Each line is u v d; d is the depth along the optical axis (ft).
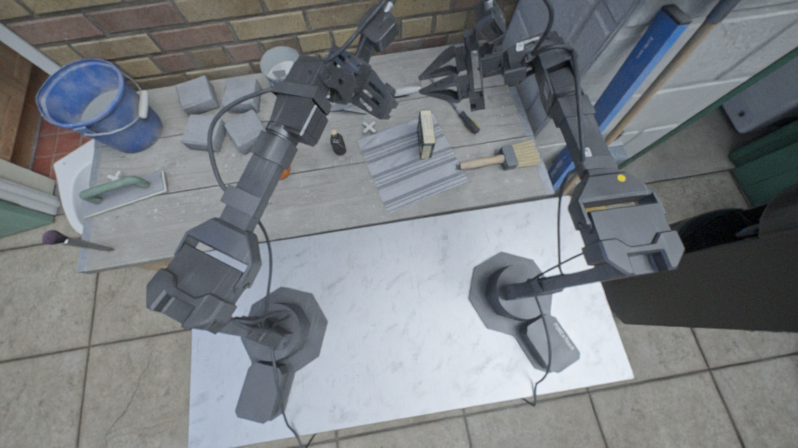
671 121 3.428
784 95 5.075
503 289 2.286
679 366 4.749
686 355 4.793
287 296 2.537
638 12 1.898
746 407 4.571
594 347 2.400
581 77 2.420
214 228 1.245
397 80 3.270
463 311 2.501
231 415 2.311
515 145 2.899
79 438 4.639
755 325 3.034
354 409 2.306
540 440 4.500
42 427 4.678
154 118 3.021
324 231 2.790
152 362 4.919
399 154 2.998
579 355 2.224
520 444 4.489
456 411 4.628
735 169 5.617
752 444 4.428
